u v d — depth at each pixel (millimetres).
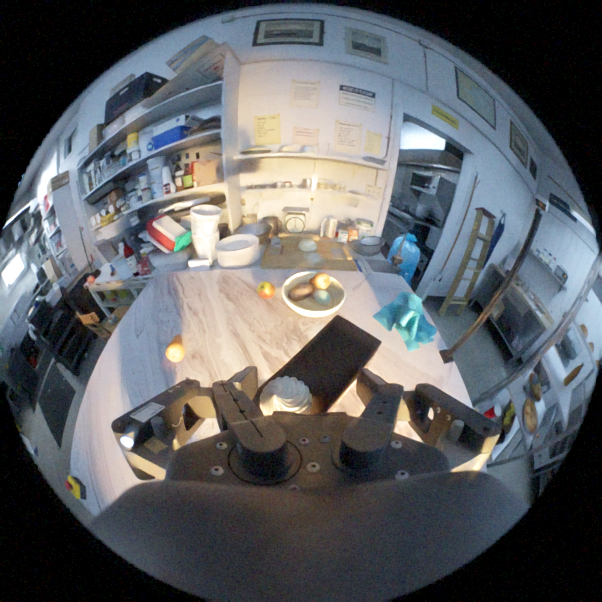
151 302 676
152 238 857
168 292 733
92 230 863
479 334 1633
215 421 368
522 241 1034
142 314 616
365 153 962
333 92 591
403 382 463
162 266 932
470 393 1077
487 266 1587
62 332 704
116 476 141
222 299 708
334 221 1245
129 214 930
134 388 378
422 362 512
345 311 685
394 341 581
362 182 1146
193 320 615
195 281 800
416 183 2351
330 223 1256
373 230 1455
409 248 1895
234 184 1033
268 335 587
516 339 1179
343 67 381
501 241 1251
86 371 943
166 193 873
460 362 1355
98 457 148
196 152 888
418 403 69
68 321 815
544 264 616
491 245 1289
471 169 790
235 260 907
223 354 521
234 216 1149
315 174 1119
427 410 67
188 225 1137
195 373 461
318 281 655
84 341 1049
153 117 449
